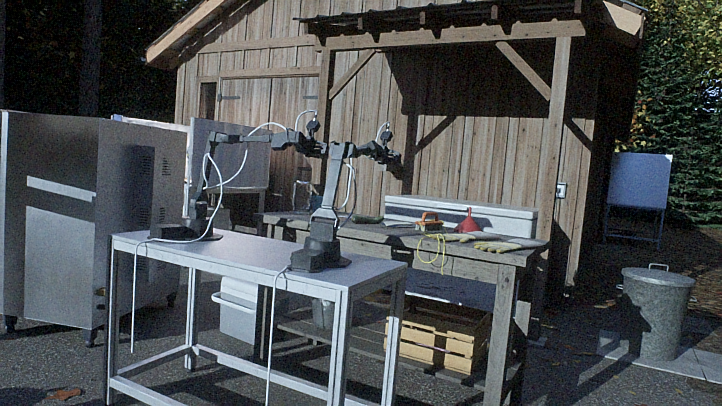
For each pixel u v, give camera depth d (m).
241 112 5.733
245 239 1.981
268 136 1.833
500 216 3.539
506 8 3.129
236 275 1.536
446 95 4.436
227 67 5.836
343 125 5.010
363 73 4.876
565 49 2.910
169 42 5.928
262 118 5.569
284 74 5.371
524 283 2.156
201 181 1.898
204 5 5.602
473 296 3.634
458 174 4.379
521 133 4.103
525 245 1.830
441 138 4.470
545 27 2.969
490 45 4.182
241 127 4.701
